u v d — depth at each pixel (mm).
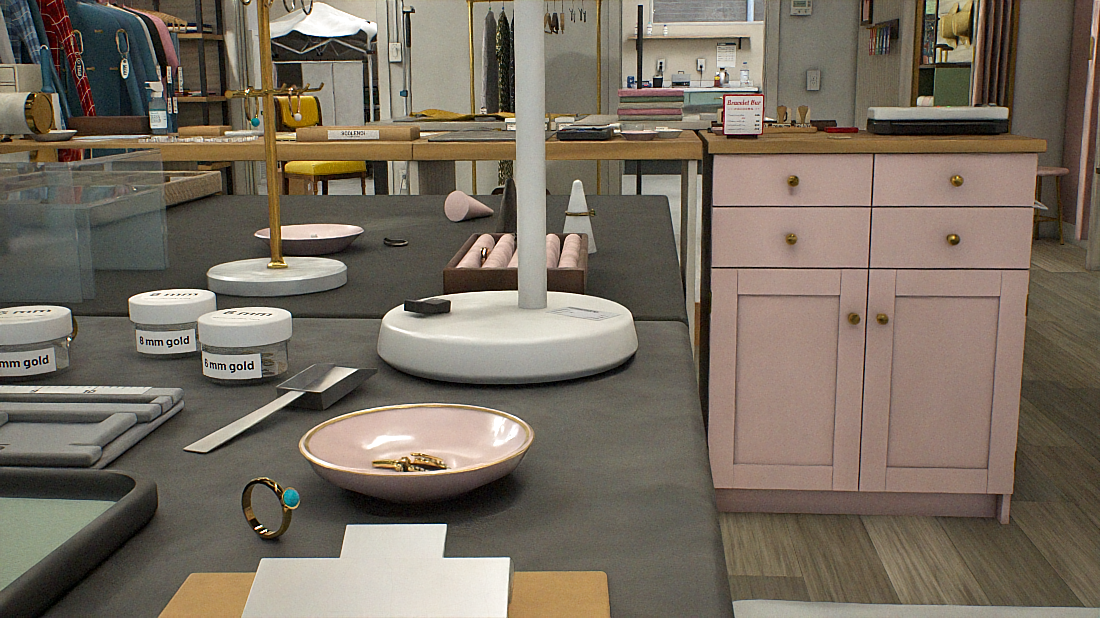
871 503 2799
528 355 557
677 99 4196
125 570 357
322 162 7879
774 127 2901
